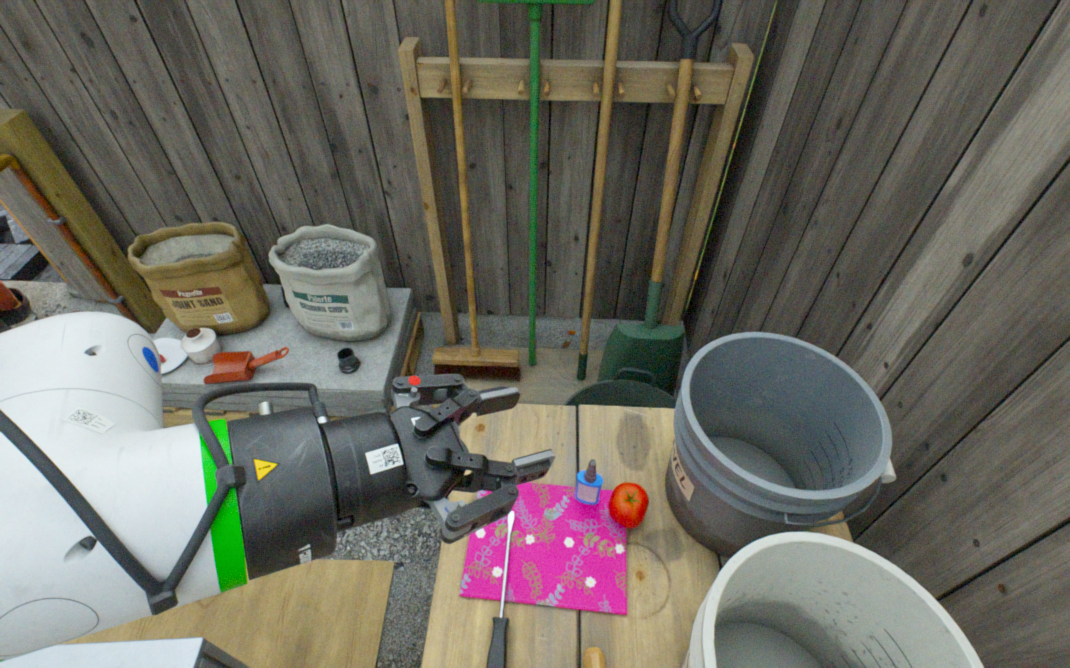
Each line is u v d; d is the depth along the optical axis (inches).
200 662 32.75
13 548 10.13
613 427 37.30
